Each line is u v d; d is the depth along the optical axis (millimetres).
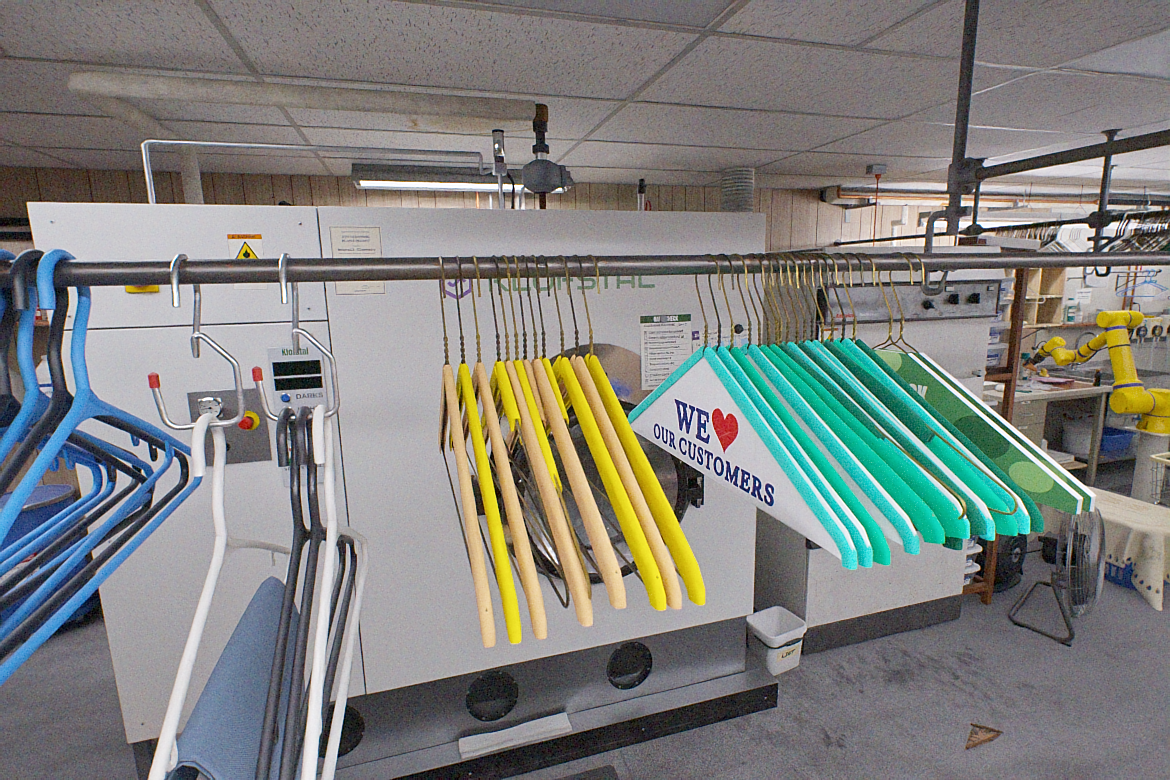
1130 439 5229
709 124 2452
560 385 590
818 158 3214
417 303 1820
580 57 1682
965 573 3144
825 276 2437
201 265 425
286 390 1747
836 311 2470
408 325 1823
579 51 1637
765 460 491
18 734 2403
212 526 1755
